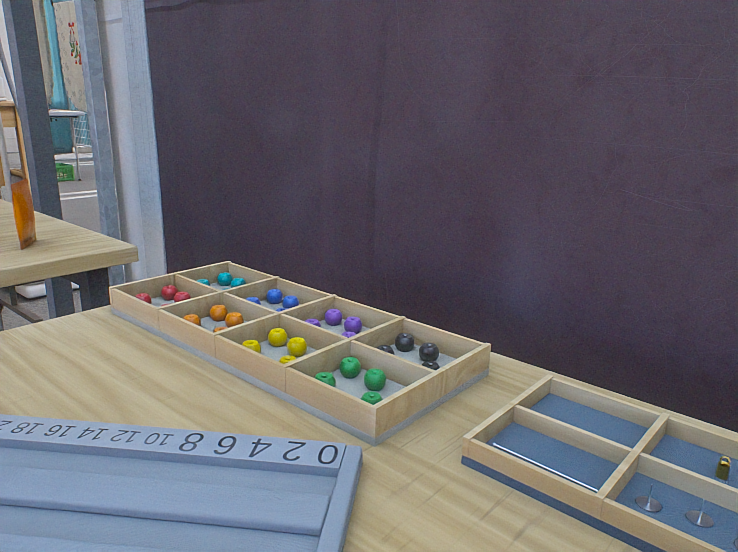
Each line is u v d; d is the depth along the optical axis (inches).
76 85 102.69
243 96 38.32
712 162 21.64
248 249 41.36
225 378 17.47
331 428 14.98
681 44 21.54
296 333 19.51
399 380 16.85
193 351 18.99
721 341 22.67
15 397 16.17
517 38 25.58
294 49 34.52
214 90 40.16
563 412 15.59
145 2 43.37
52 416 15.27
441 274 30.88
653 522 10.99
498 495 12.63
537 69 25.26
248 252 41.43
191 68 41.35
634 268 24.22
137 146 48.37
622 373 25.46
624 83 23.07
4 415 14.37
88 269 30.38
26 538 10.50
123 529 11.07
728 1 20.40
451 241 30.04
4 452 13.33
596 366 26.18
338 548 10.44
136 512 11.29
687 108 21.81
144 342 19.84
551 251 26.50
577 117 24.53
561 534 11.57
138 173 49.17
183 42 41.33
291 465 12.72
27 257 29.40
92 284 31.92
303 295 22.90
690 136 21.93
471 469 13.48
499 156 27.28
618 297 24.90
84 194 227.78
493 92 26.84
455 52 27.73
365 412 14.22
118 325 21.22
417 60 29.20
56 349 19.16
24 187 31.23
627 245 24.22
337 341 18.26
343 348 17.67
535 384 16.05
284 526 10.98
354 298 35.51
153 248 50.12
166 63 43.22
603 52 23.36
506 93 26.42
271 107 36.80
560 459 13.55
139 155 48.46
